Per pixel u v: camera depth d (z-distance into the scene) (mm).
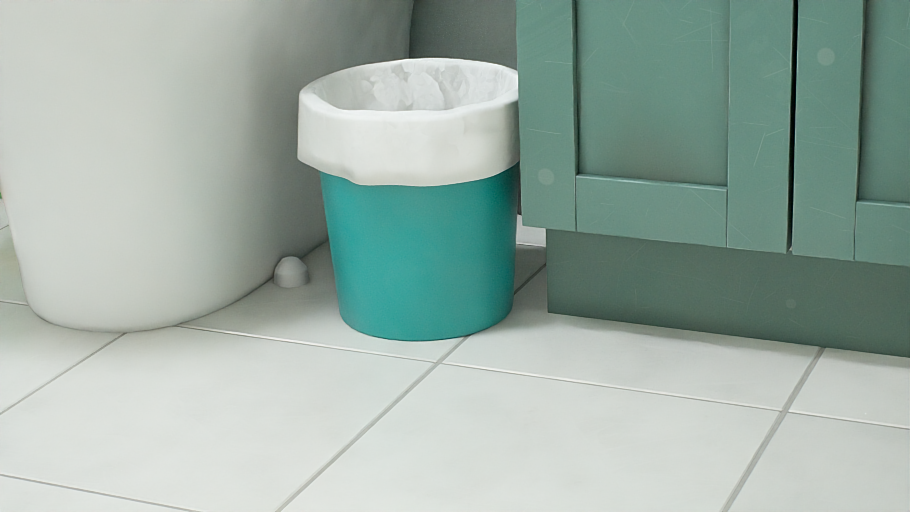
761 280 1491
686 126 1417
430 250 1500
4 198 1579
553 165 1468
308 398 1432
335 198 1520
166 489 1290
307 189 1733
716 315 1519
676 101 1413
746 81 1375
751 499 1239
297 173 1708
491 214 1514
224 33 1504
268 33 1572
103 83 1451
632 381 1437
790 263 1475
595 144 1455
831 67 1343
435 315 1525
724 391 1412
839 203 1377
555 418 1377
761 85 1371
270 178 1659
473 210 1499
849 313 1468
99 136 1487
